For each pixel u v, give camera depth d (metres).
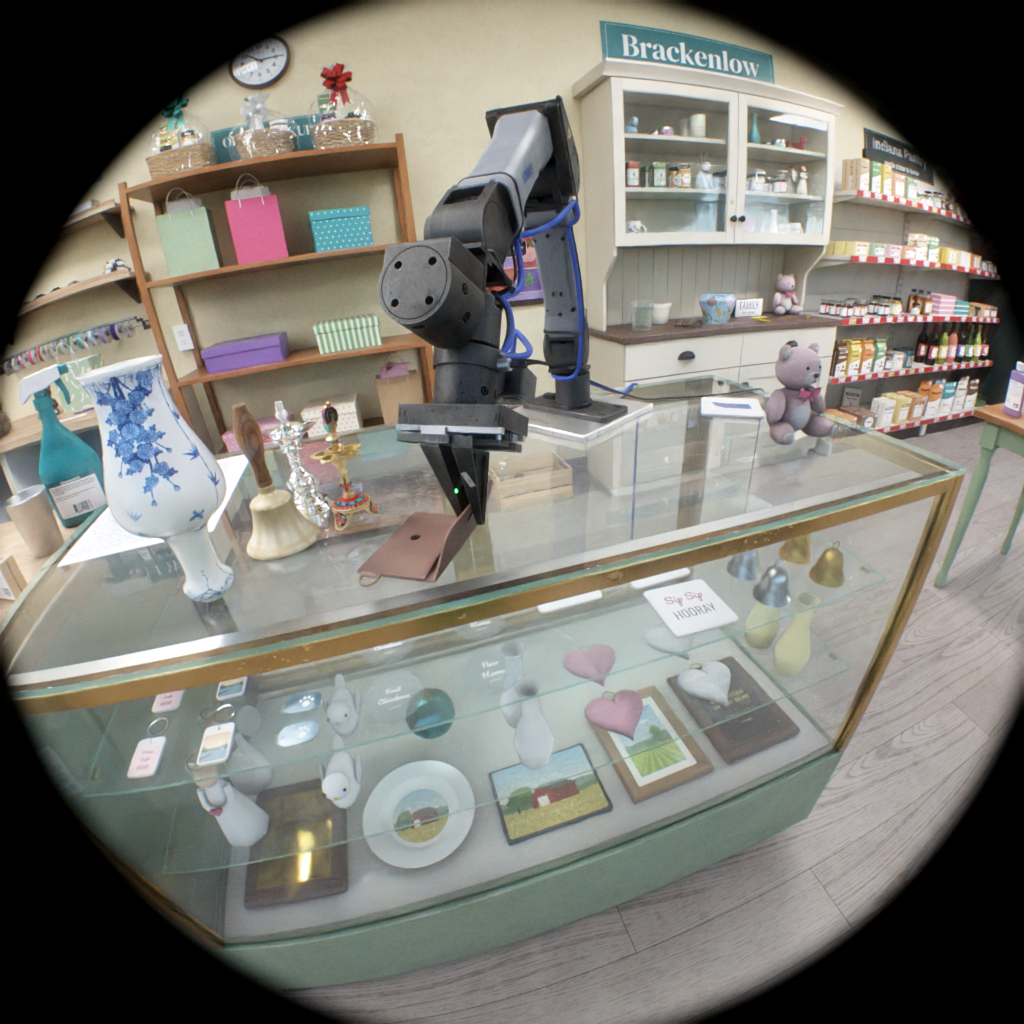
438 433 0.388
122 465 0.333
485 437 0.422
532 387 0.493
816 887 0.902
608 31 1.903
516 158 0.421
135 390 0.326
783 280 2.567
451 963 0.856
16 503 0.617
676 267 2.534
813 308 2.866
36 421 1.715
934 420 3.053
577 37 1.894
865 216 2.664
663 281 2.551
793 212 2.520
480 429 0.381
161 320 1.971
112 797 0.541
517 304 2.394
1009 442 1.338
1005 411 1.358
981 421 3.335
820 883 0.908
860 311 2.593
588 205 2.236
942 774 1.064
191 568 0.408
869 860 0.924
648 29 1.931
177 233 1.628
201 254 1.694
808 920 0.841
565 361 0.755
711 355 2.342
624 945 0.865
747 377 2.464
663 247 2.463
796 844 0.999
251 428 0.449
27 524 0.599
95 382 0.307
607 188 2.026
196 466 0.368
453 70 1.848
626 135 1.904
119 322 1.767
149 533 0.356
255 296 2.054
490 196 0.378
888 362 2.835
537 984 0.811
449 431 0.390
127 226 1.473
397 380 2.145
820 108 1.998
